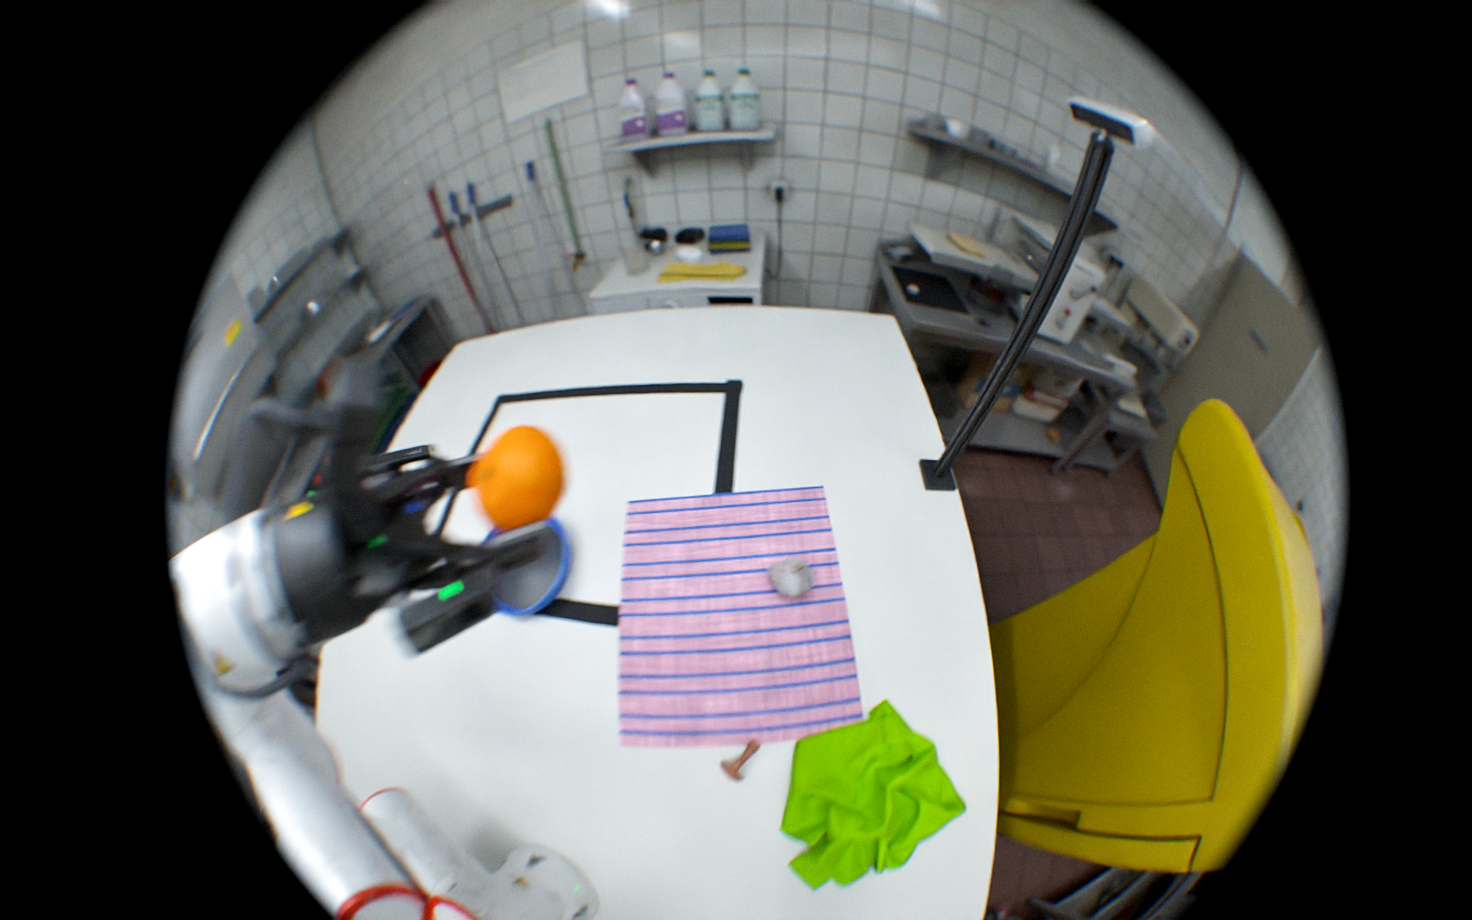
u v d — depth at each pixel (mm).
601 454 613
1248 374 580
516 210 1100
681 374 719
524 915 140
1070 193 679
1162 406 1532
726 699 414
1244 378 627
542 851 267
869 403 677
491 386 734
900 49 516
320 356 910
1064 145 617
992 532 1515
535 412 676
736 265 1079
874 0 328
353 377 77
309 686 700
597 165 997
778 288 1568
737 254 1160
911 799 333
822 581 496
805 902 264
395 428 1327
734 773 340
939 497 568
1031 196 908
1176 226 561
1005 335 1033
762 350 758
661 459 606
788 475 589
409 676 382
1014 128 664
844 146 945
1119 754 268
